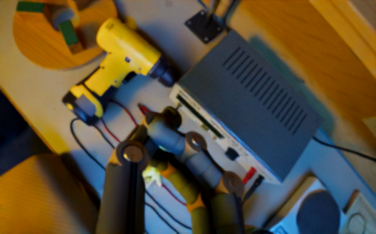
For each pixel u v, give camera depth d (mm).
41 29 409
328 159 497
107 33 368
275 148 371
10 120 932
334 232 422
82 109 368
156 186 418
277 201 457
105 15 438
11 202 285
